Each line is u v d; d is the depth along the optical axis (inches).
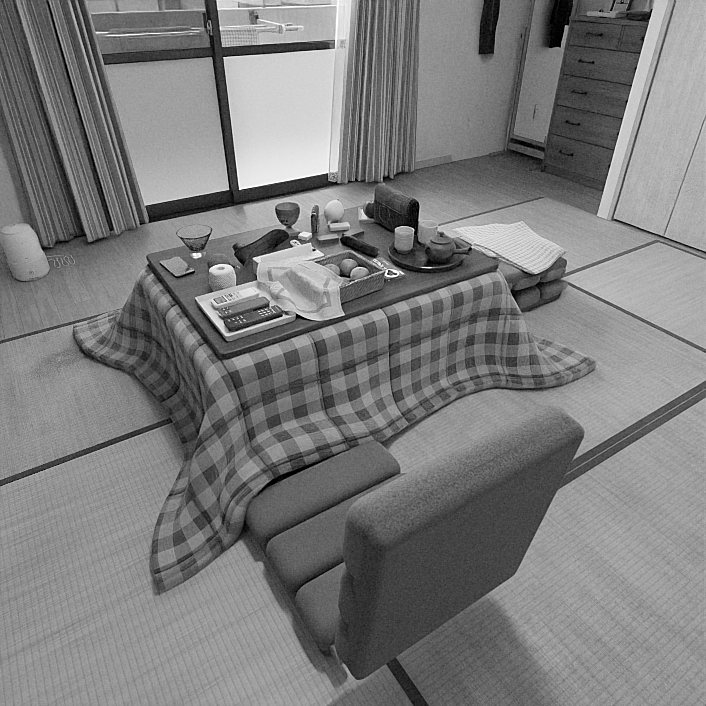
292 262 71.02
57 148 109.13
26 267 103.94
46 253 116.31
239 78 126.54
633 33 129.55
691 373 82.32
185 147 128.87
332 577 50.08
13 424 72.75
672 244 120.99
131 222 122.47
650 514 61.00
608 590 53.53
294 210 82.04
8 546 57.42
